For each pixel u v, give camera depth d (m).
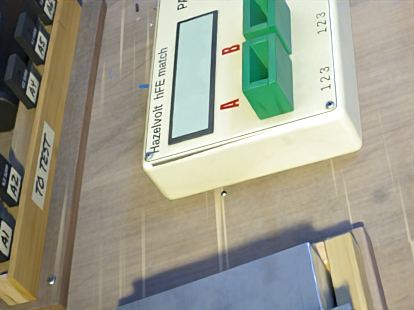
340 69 0.518
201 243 0.523
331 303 0.437
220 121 0.520
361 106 0.546
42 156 0.575
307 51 0.531
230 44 0.556
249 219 0.523
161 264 0.524
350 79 0.531
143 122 0.598
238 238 0.517
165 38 0.579
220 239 0.521
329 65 0.518
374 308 0.448
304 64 0.525
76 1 0.675
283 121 0.505
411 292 0.461
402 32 0.571
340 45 0.532
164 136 0.527
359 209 0.502
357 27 0.586
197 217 0.536
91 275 0.536
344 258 0.452
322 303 0.420
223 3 0.581
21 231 0.531
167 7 0.597
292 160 0.520
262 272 0.437
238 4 0.575
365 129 0.534
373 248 0.484
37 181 0.562
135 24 0.662
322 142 0.510
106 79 0.637
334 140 0.510
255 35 0.522
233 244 0.516
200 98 0.534
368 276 0.460
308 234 0.503
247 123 0.512
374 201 0.502
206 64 0.549
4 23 0.644
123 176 0.575
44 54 0.624
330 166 0.527
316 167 0.529
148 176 0.568
